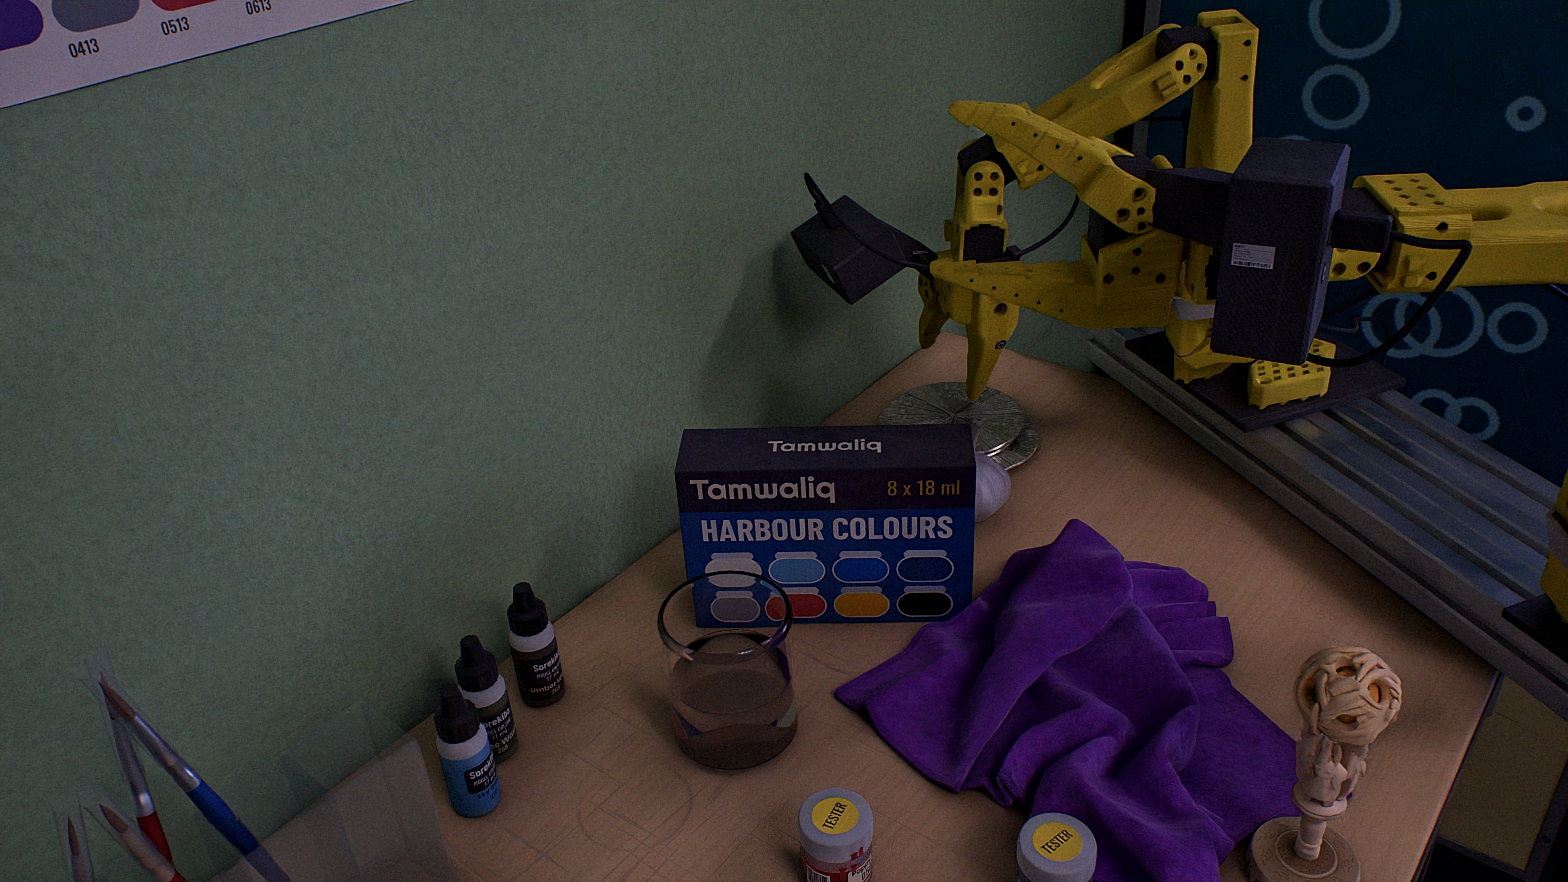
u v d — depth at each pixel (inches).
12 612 20.57
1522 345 43.67
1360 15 42.09
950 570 29.04
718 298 32.96
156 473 21.87
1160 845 22.47
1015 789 24.70
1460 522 29.57
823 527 28.56
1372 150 43.80
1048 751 25.36
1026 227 46.24
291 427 23.76
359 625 26.51
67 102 18.98
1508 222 19.98
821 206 31.94
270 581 24.40
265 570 24.24
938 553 28.80
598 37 27.02
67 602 21.27
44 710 21.50
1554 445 44.52
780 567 29.22
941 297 33.32
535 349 28.23
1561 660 25.91
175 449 22.02
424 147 24.30
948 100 39.25
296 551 24.68
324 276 23.38
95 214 19.78
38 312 19.53
